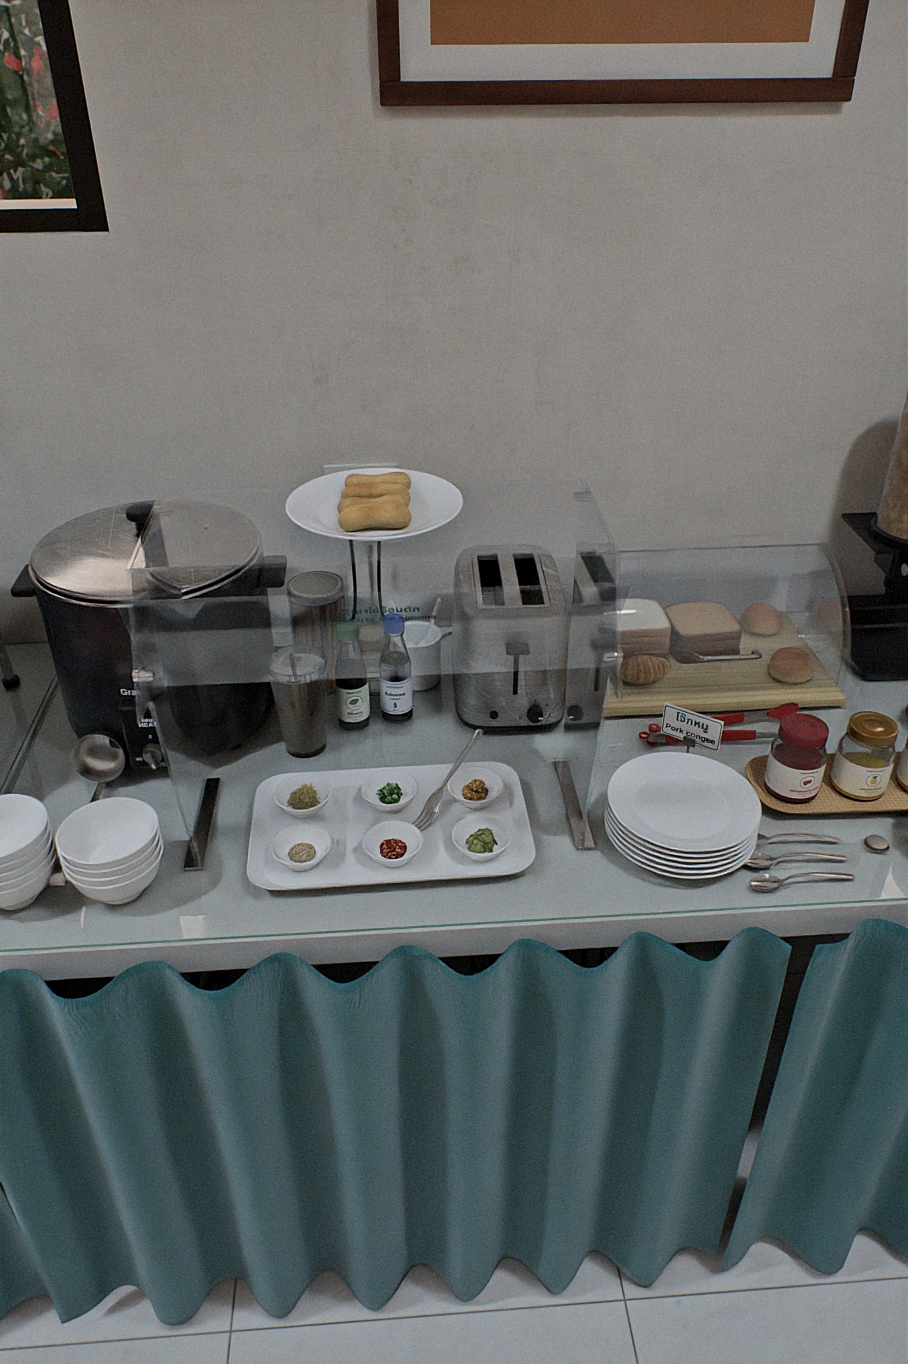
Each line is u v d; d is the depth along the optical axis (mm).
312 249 1432
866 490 1700
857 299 1525
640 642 1585
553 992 1202
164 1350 1493
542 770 1431
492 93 1325
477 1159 1327
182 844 1305
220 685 1382
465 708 1484
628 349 1541
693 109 1370
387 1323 1523
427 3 1277
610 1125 1401
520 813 1328
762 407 1607
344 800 1363
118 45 1283
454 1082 1245
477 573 1514
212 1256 1505
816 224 1462
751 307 1520
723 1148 1431
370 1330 1514
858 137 1403
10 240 1397
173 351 1494
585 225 1440
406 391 1552
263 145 1356
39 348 1478
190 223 1402
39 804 1199
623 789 1295
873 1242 1620
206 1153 1371
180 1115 1316
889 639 1698
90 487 1599
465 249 1446
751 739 1467
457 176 1394
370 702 1575
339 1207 1421
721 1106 1386
